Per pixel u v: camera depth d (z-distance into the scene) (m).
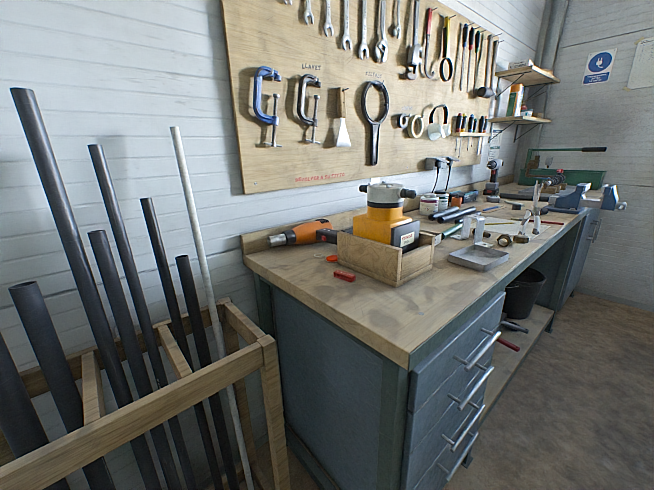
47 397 0.696
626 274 2.172
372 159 1.210
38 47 0.556
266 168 0.915
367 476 0.786
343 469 0.885
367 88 1.100
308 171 1.027
